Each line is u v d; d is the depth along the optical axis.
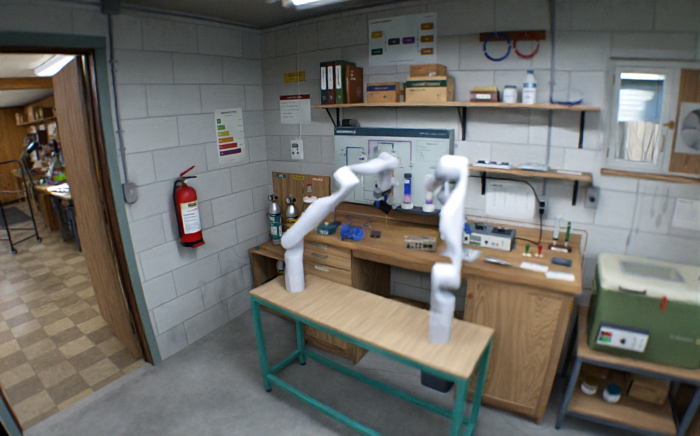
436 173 1.459
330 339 2.321
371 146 2.273
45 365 2.079
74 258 3.970
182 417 1.792
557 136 1.784
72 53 1.614
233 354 2.377
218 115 2.455
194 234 2.231
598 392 1.667
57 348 2.274
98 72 1.683
